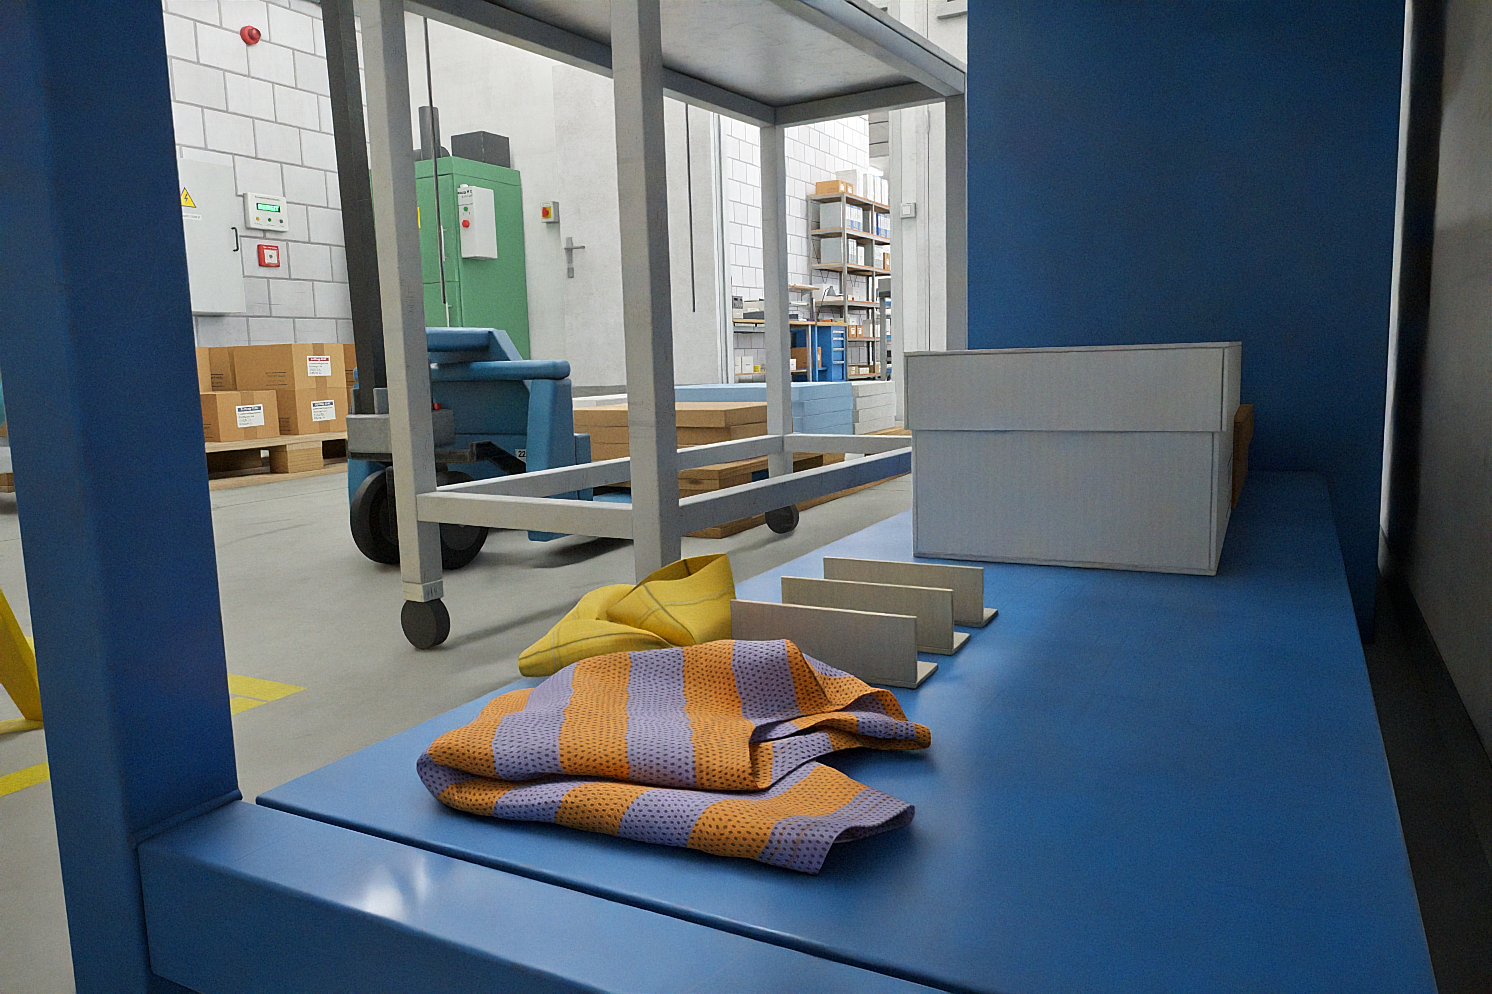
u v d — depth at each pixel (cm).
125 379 34.8
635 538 112.5
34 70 32.2
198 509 37.2
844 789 35.7
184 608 36.9
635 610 53.2
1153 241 130.4
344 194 174.5
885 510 241.8
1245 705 45.3
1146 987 25.7
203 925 34.2
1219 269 127.2
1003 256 139.4
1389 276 119.0
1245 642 54.8
